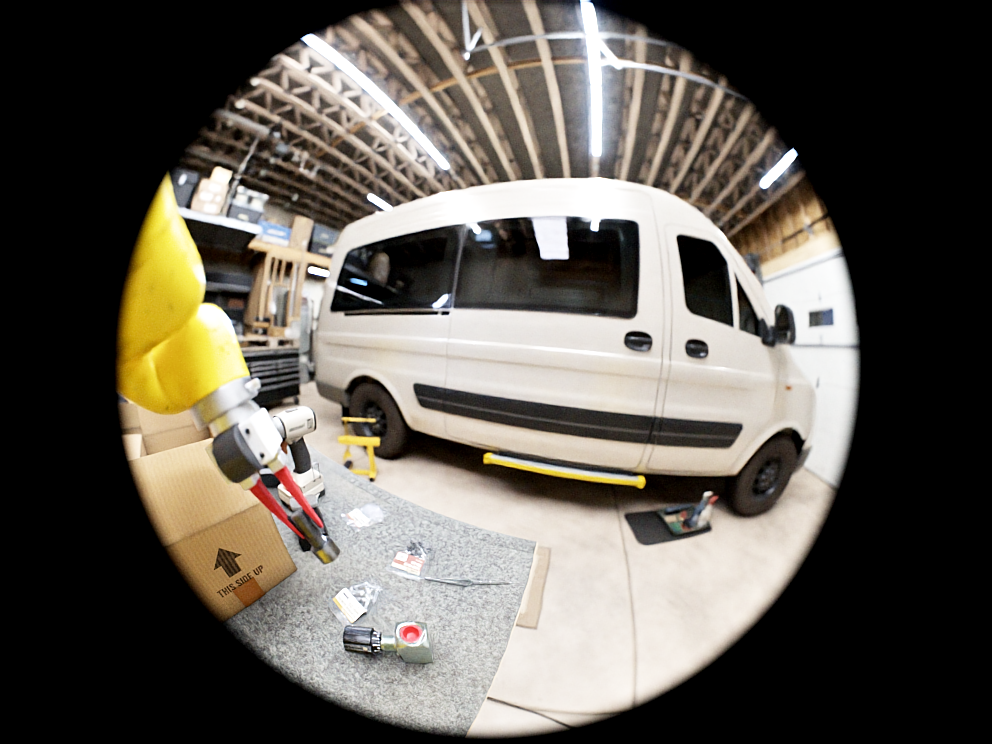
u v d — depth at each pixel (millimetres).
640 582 764
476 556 369
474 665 142
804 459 663
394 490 1628
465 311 1642
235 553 129
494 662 148
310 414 446
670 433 1175
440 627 203
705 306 3803
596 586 813
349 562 290
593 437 1369
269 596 144
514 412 1530
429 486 1766
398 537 391
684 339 1141
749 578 410
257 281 2928
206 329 103
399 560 322
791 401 762
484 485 1869
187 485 104
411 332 1806
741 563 551
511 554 379
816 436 940
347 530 371
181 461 108
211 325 108
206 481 134
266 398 2398
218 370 113
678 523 1155
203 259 2036
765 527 693
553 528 1340
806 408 678
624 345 1285
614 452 1344
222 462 99
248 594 114
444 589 281
